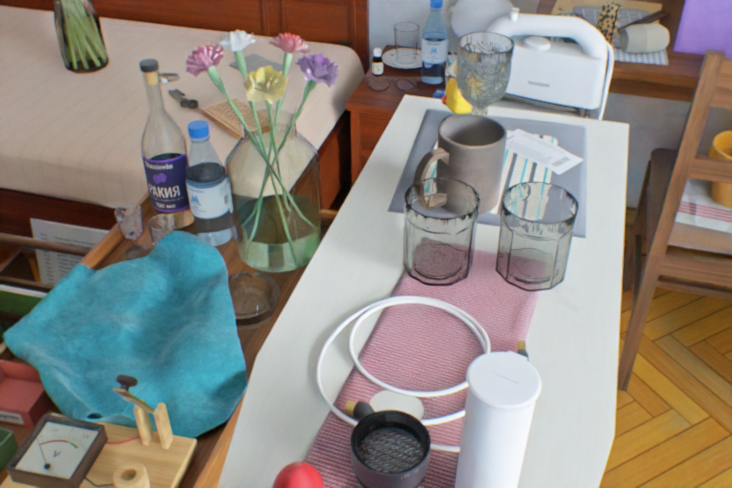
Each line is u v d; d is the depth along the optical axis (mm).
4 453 939
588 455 654
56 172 1749
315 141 1920
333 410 689
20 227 1930
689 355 1929
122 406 1009
